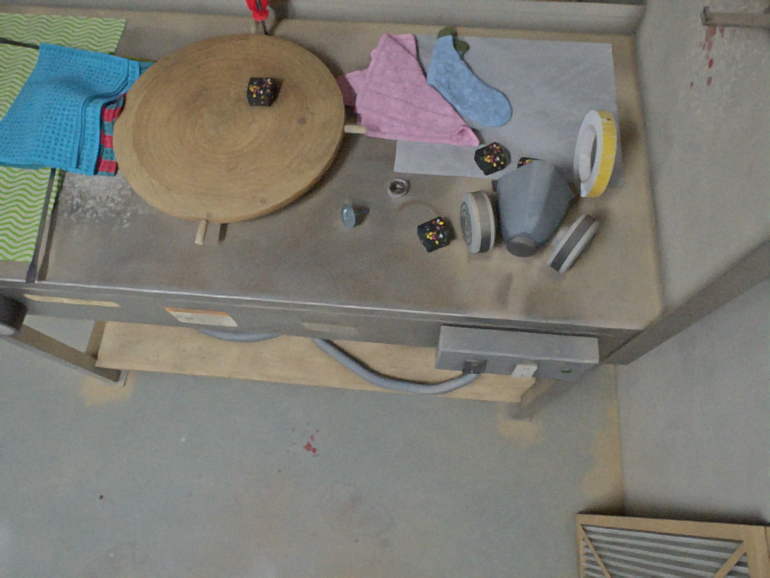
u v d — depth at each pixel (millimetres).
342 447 1490
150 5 952
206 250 771
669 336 717
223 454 1489
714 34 644
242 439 1504
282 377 1425
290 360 1443
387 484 1450
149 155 782
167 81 836
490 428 1502
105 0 951
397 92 854
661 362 1268
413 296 737
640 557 1119
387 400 1538
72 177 826
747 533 844
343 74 896
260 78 808
